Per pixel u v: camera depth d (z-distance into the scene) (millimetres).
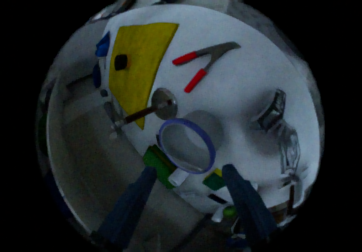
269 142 146
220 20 85
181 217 460
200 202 431
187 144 261
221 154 235
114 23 209
